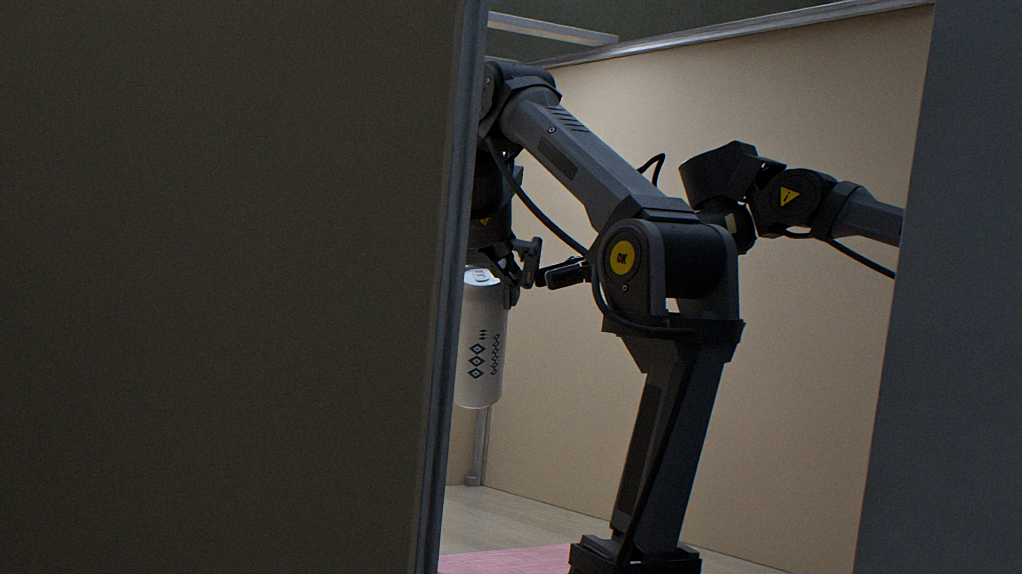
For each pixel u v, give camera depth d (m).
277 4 0.830
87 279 1.156
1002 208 0.541
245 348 0.879
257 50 0.856
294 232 0.815
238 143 0.883
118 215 1.086
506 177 1.006
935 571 0.570
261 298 0.857
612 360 1.973
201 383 0.943
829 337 1.627
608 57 1.962
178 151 0.973
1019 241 0.535
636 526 0.842
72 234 1.190
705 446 1.811
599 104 1.990
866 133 1.575
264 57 0.847
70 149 1.191
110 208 1.102
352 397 0.756
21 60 1.320
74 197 1.183
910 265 0.578
